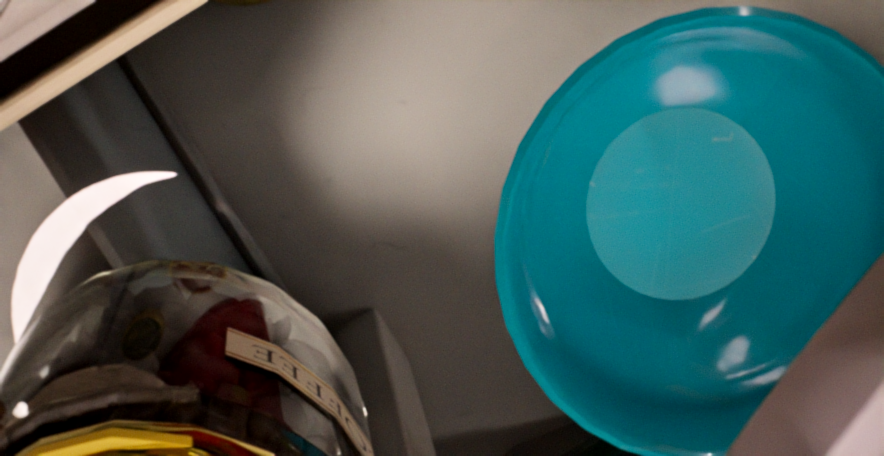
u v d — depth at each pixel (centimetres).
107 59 22.5
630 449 26.6
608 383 27.6
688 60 27.1
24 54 27.0
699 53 26.9
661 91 27.8
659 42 25.7
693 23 24.9
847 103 26.9
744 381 28.3
